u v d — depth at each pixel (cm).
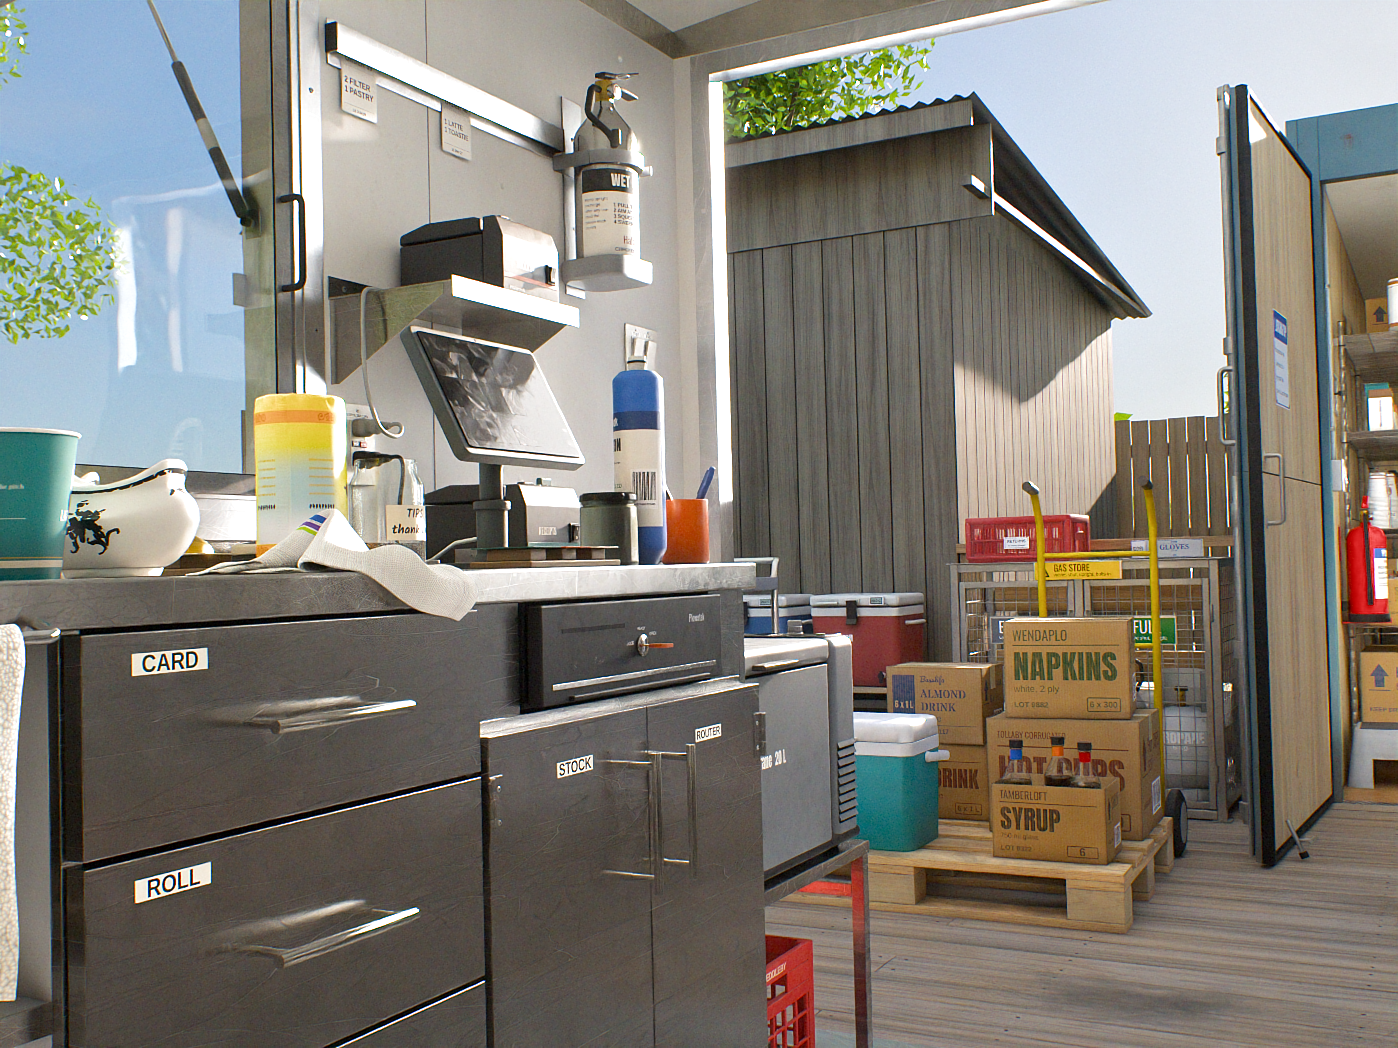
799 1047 233.3
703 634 178.5
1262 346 412.6
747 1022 185.9
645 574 166.4
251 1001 110.1
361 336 185.0
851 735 251.4
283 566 128.4
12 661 87.7
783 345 611.4
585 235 238.4
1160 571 966.2
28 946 99.6
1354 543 553.8
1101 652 383.6
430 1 213.3
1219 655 473.3
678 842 171.2
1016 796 356.1
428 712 130.3
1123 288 802.9
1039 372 697.8
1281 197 449.3
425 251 200.1
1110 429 842.0
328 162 192.4
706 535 190.4
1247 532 403.9
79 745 97.6
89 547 110.8
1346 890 373.1
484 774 138.4
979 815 408.4
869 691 544.7
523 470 230.6
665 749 169.1
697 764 176.1
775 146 584.4
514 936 140.9
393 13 205.6
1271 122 436.6
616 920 158.0
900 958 319.9
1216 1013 276.3
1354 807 492.5
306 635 116.8
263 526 146.9
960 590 517.4
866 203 592.4
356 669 121.9
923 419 580.3
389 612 143.3
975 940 333.4
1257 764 401.9
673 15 273.7
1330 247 576.9
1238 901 364.2
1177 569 960.8
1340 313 620.4
